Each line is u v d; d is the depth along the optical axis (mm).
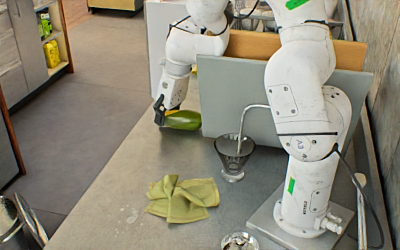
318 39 659
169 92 1098
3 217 1898
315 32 655
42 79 3172
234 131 1105
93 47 4147
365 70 1318
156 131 1205
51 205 2177
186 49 961
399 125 833
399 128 830
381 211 805
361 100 914
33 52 3016
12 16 2741
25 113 2999
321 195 798
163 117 1155
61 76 3533
